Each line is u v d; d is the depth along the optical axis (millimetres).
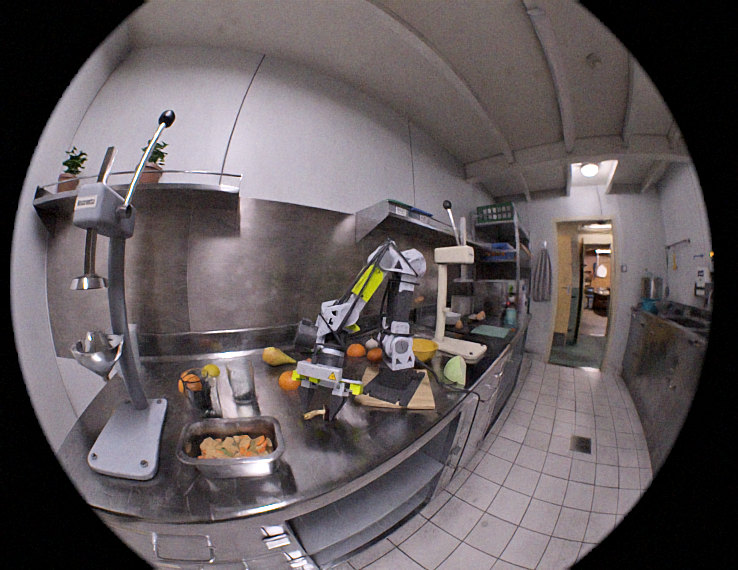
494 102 856
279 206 753
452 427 511
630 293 941
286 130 731
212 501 114
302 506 162
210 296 606
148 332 447
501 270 2528
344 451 276
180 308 534
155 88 287
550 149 1027
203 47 341
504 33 305
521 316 1275
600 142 591
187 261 548
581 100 420
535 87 566
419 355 632
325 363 405
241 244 672
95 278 120
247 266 691
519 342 1396
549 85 486
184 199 457
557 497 293
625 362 837
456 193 1663
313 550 191
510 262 1602
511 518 333
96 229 123
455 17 321
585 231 2468
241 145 623
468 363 619
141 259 430
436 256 830
